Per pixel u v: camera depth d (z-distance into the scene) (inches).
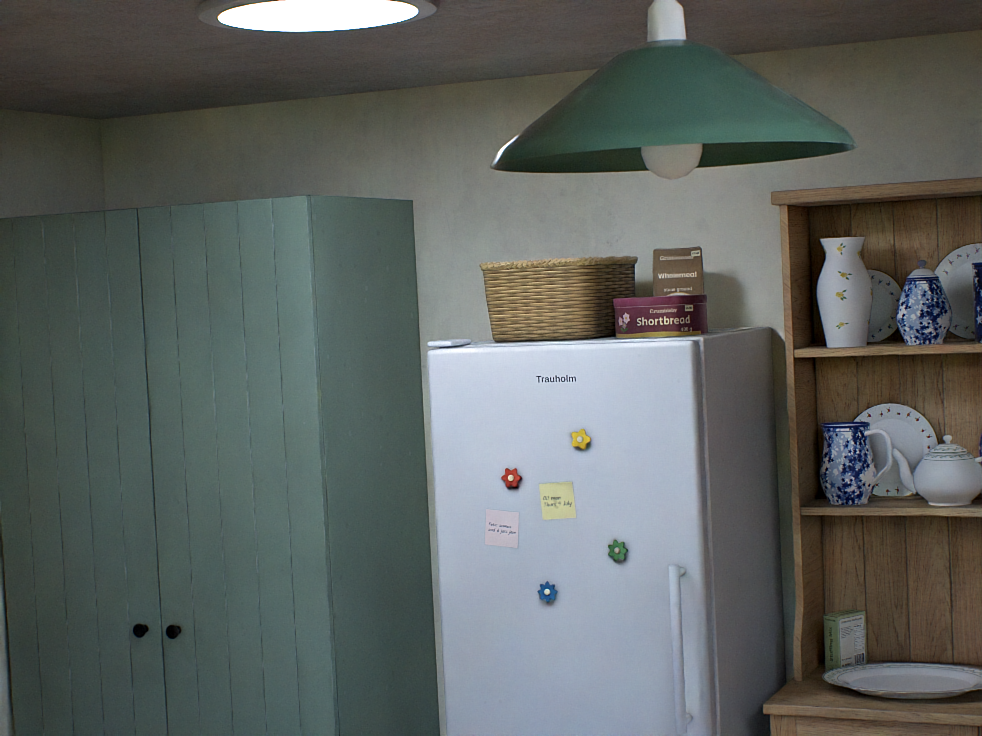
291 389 157.64
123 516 165.98
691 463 139.93
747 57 160.18
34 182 179.22
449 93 172.50
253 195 182.30
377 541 166.16
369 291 165.95
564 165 73.27
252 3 116.05
